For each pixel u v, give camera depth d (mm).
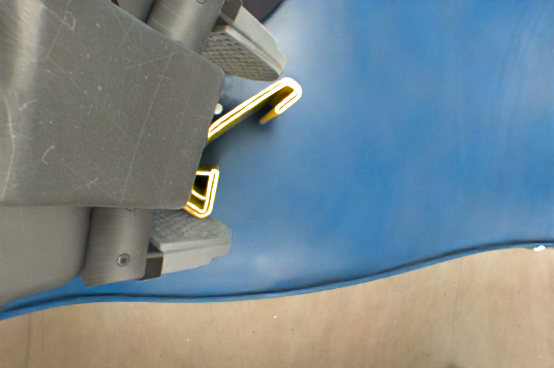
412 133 214
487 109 234
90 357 867
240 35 89
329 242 209
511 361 1330
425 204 227
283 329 1015
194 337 943
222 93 181
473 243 254
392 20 198
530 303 1325
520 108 244
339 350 1089
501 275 1271
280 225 199
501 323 1301
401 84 206
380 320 1116
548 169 259
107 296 183
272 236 199
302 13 183
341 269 216
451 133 225
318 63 190
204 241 106
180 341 933
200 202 143
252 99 129
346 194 207
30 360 831
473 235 250
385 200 216
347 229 211
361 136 203
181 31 61
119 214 62
